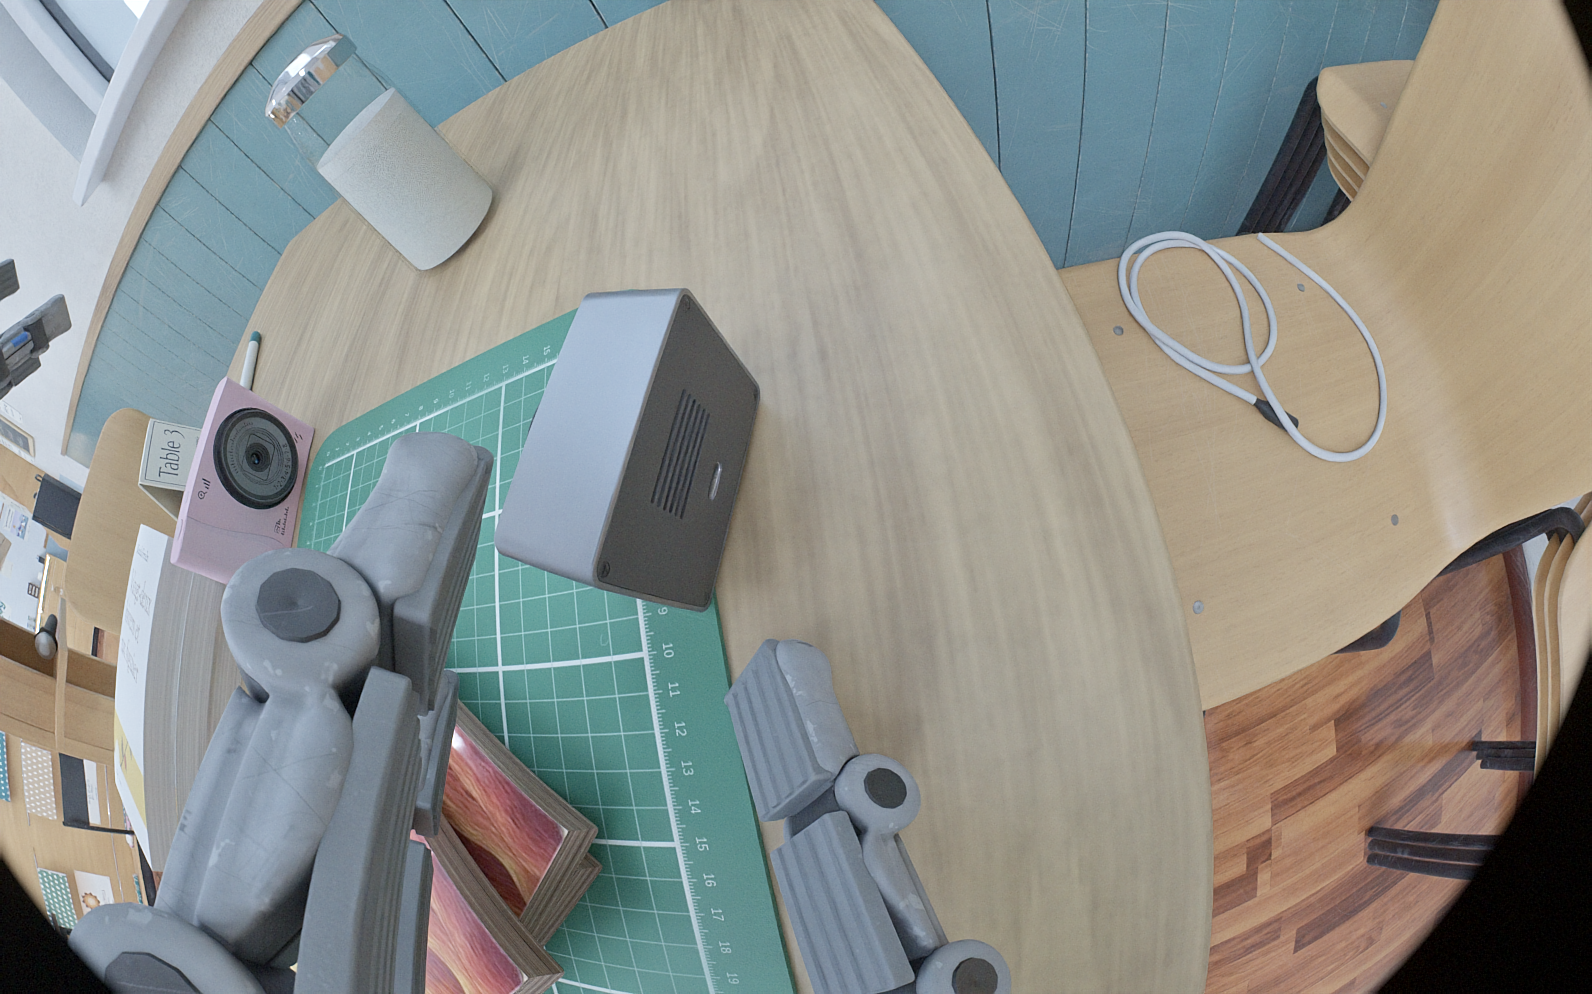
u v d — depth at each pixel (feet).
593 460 0.301
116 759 0.329
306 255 1.331
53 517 3.083
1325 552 0.752
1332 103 0.948
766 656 0.287
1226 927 0.774
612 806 0.324
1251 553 0.864
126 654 0.444
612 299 0.363
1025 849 0.224
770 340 0.509
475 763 0.311
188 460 0.872
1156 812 0.199
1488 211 0.373
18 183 0.897
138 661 0.407
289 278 1.313
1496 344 0.398
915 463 0.401
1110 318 1.314
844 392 0.454
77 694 0.903
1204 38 1.343
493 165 0.972
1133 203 2.139
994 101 1.712
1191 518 0.981
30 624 5.240
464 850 0.250
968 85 1.659
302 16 1.105
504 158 0.967
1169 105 1.644
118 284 1.745
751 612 0.387
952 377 0.425
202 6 0.922
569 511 0.289
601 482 0.291
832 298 0.508
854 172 0.584
